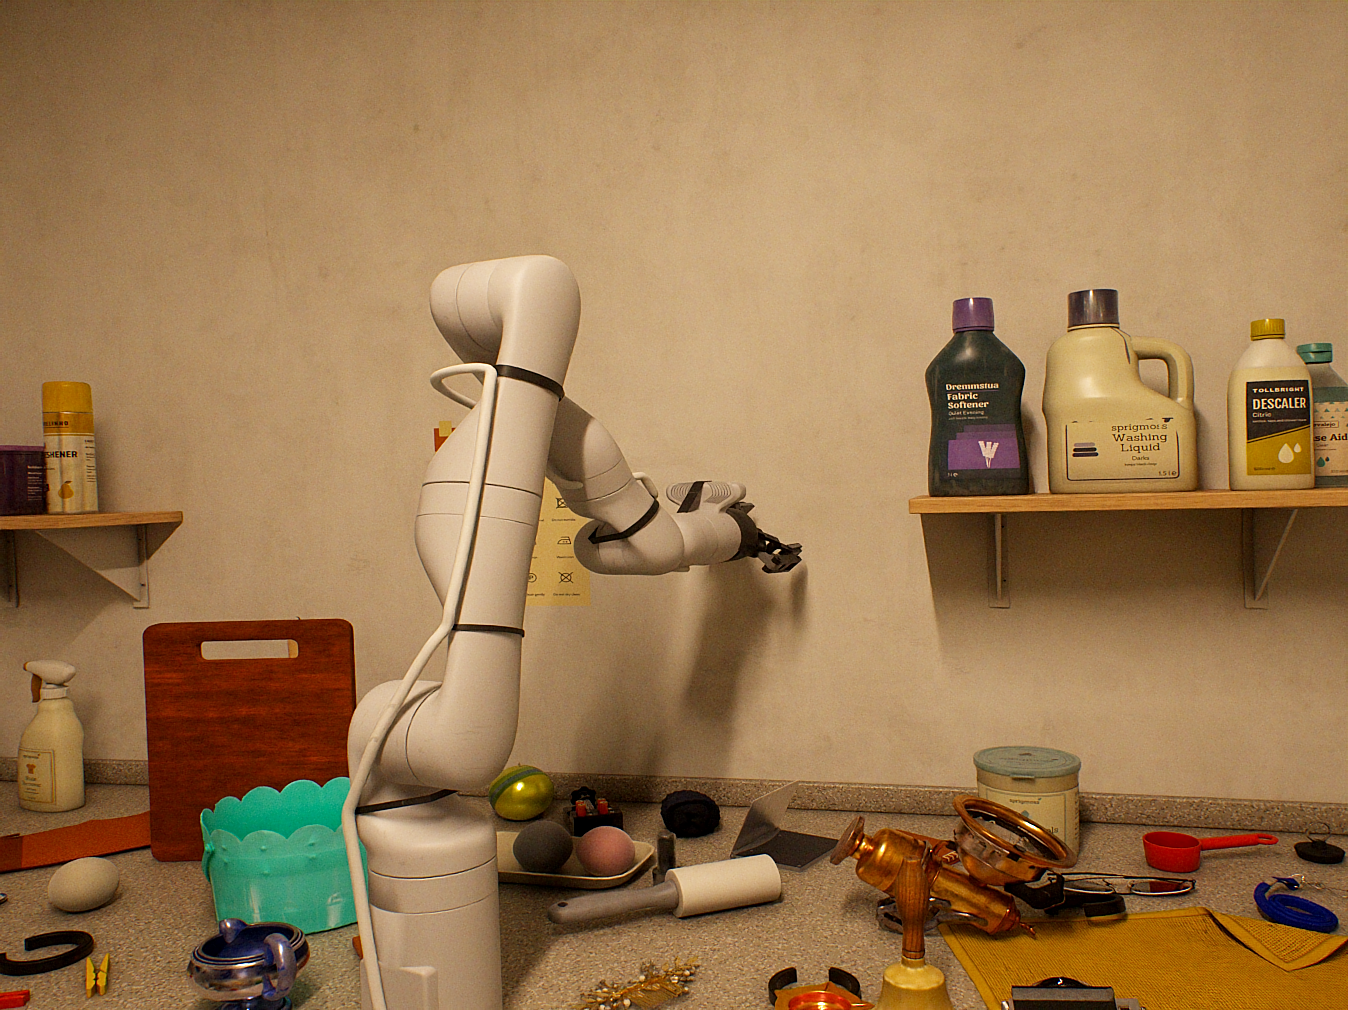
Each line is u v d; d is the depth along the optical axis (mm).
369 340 1540
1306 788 1298
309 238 1555
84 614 1655
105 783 1636
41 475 1574
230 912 1066
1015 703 1366
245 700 1275
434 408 1523
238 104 1571
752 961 975
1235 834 1284
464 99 1498
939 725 1387
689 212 1435
